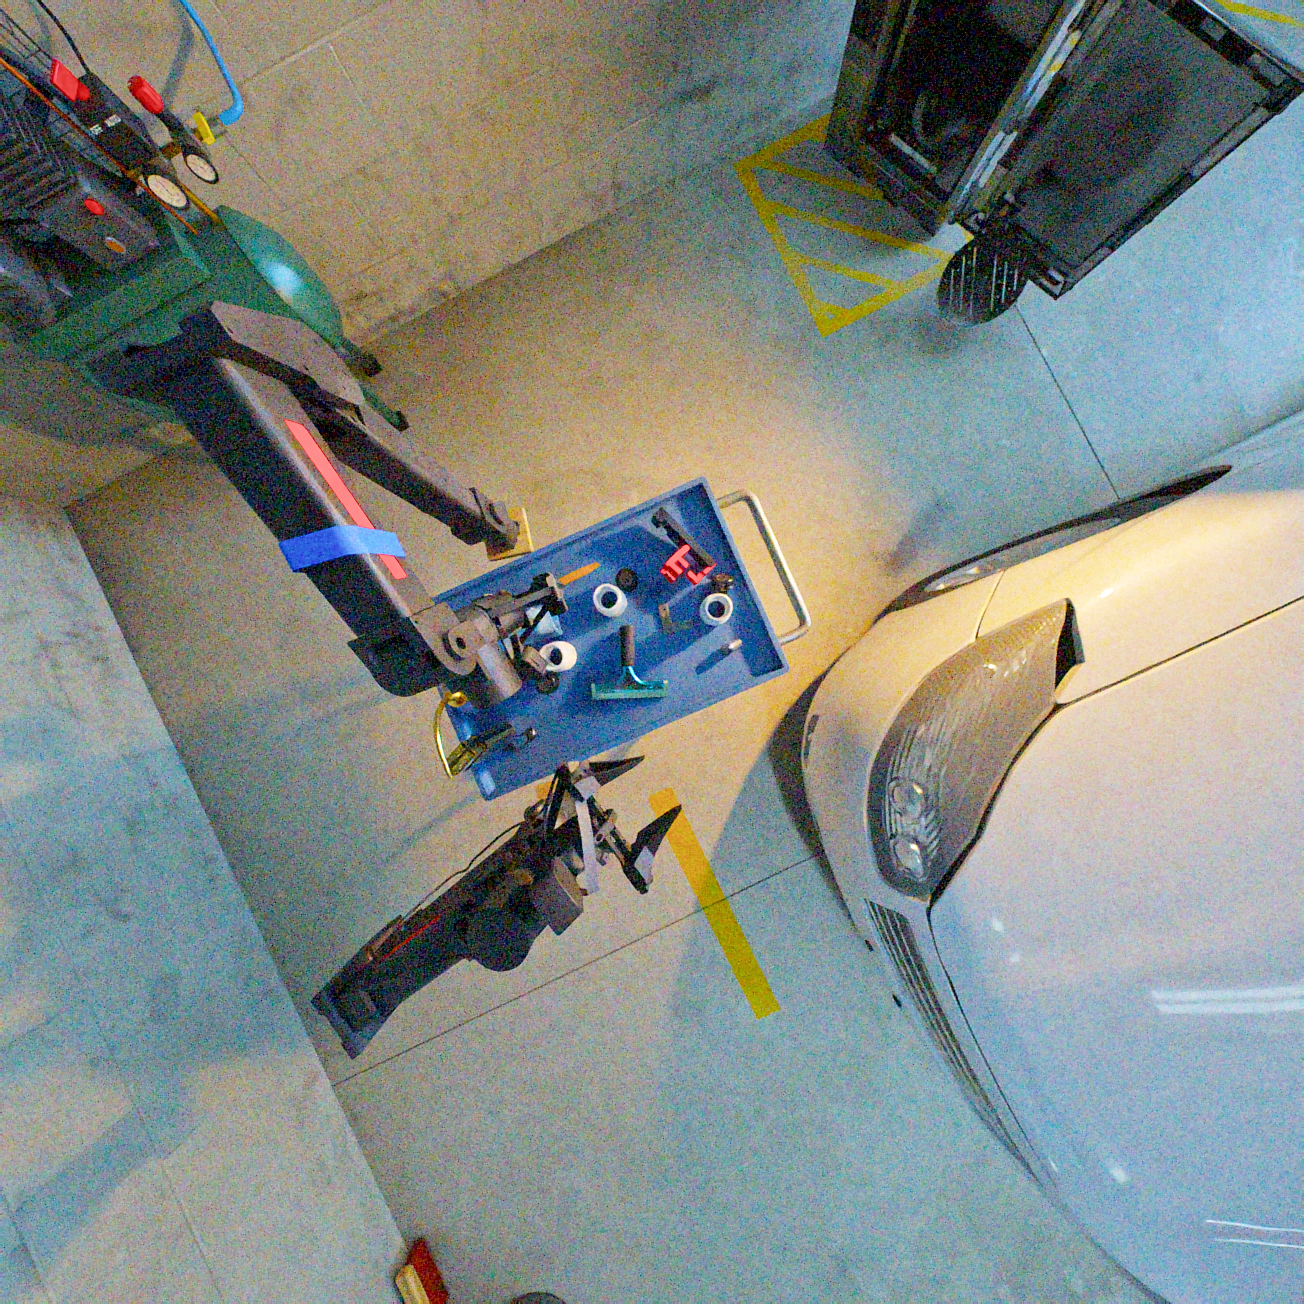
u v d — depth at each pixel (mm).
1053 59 906
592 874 320
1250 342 1371
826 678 1142
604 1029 1433
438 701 1466
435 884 1460
